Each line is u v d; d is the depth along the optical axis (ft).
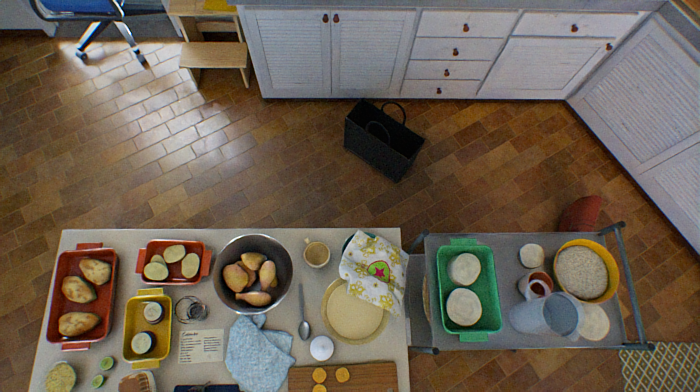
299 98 8.284
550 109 8.539
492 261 4.297
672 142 6.784
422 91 7.990
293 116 8.298
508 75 7.535
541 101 8.512
